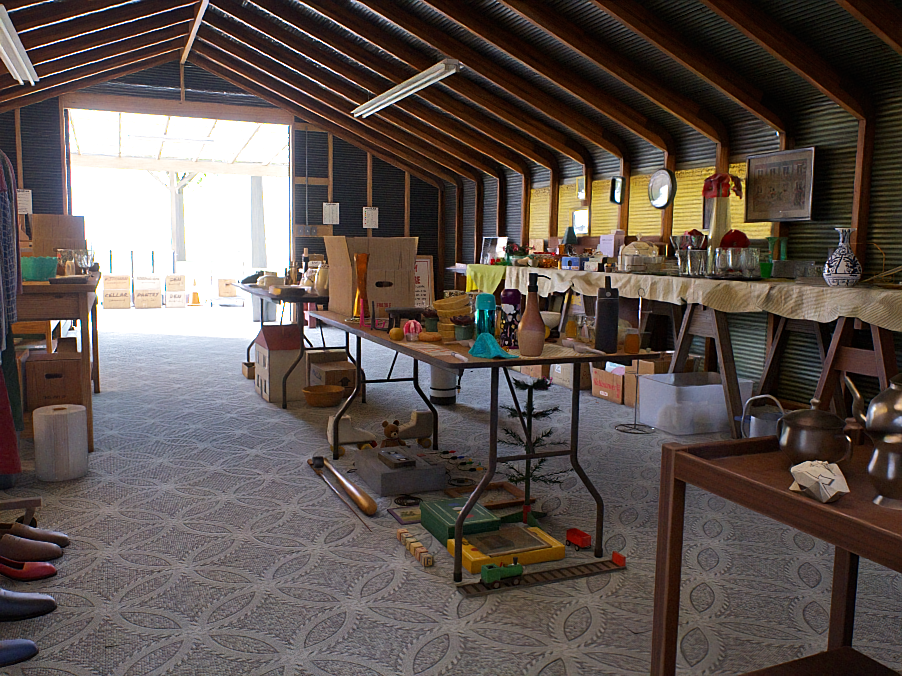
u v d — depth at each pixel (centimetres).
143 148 1266.5
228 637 210.5
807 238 519.5
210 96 957.8
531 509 317.4
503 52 570.2
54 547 261.6
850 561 141.9
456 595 238.1
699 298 461.4
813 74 445.7
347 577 249.7
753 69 490.0
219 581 245.2
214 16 768.5
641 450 413.4
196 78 949.3
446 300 286.0
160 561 259.8
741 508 322.9
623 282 544.2
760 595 241.5
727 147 580.3
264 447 407.0
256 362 554.7
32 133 886.9
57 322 698.6
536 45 571.2
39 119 887.9
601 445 422.5
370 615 224.3
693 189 619.4
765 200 538.2
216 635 211.5
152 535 282.7
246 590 239.2
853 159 484.6
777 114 516.2
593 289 573.7
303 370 529.2
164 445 407.7
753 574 257.1
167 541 277.2
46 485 338.2
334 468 359.2
